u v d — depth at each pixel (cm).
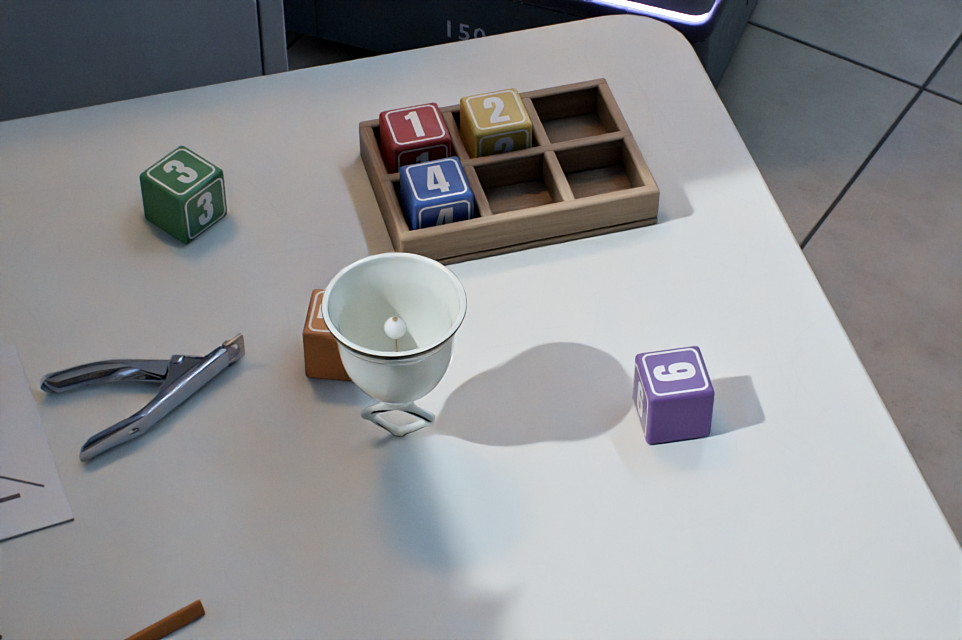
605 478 132.6
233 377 138.1
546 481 132.4
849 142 229.8
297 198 149.3
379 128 150.1
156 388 137.5
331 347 135.7
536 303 142.6
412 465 133.3
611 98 151.9
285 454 133.8
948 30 242.5
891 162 227.7
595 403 136.7
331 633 124.8
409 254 129.7
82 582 127.2
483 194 145.3
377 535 129.6
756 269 144.8
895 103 234.1
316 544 129.1
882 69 237.9
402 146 146.1
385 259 129.7
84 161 151.8
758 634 124.8
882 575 127.7
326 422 135.6
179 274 144.3
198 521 130.3
